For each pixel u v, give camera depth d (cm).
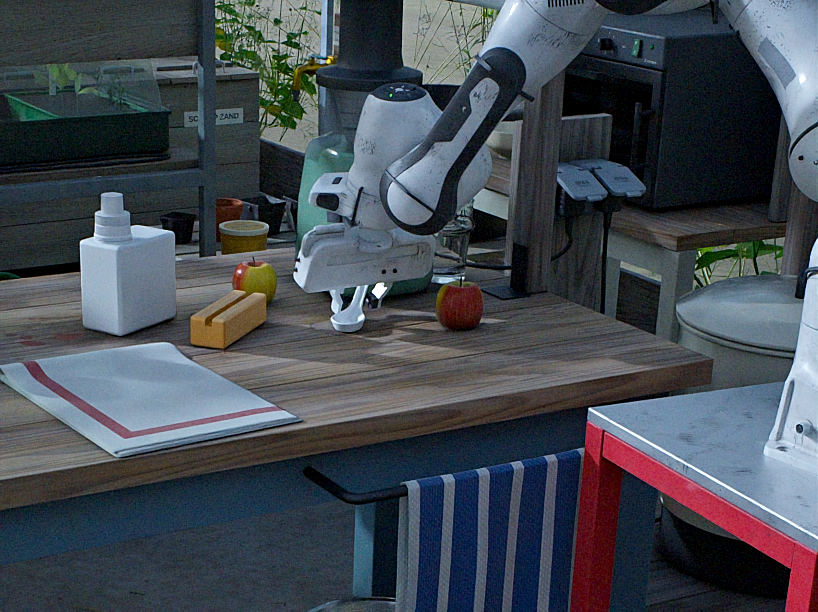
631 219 330.8
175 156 380.4
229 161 586.6
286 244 425.0
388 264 232.2
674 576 264.1
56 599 357.8
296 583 367.0
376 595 295.0
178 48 366.0
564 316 238.9
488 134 203.9
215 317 220.9
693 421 199.5
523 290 248.8
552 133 240.4
